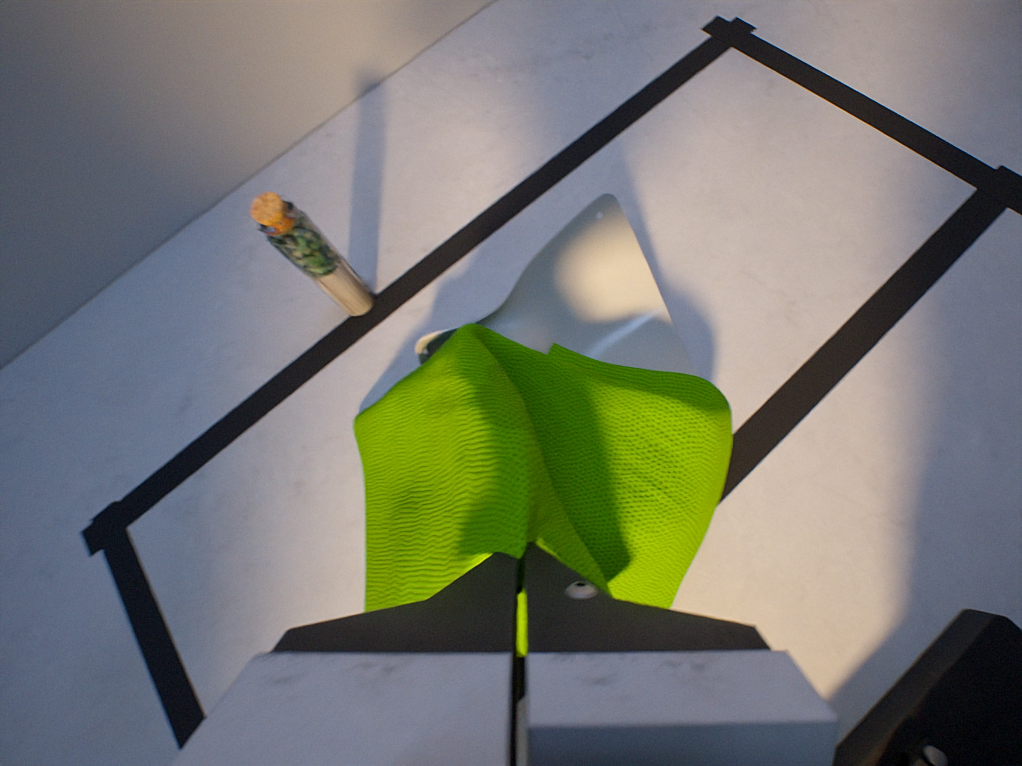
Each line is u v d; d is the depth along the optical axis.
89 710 0.215
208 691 0.210
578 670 0.058
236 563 0.228
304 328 0.266
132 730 0.209
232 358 0.267
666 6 0.309
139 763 0.204
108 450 0.259
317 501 0.232
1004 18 0.268
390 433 0.217
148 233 0.293
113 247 0.285
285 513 0.233
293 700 0.054
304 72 0.286
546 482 0.145
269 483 0.239
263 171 0.312
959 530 0.189
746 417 0.216
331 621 0.073
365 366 0.253
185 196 0.292
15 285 0.263
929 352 0.213
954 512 0.191
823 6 0.290
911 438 0.203
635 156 0.272
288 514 0.232
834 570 0.191
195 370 0.268
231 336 0.272
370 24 0.291
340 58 0.294
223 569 0.228
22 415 0.276
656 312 0.222
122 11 0.212
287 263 0.283
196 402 0.261
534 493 0.125
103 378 0.276
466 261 0.265
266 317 0.273
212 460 0.248
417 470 0.194
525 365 0.214
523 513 0.117
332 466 0.237
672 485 0.172
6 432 0.274
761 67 0.280
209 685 0.211
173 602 0.226
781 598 0.190
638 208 0.260
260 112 0.286
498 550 0.114
